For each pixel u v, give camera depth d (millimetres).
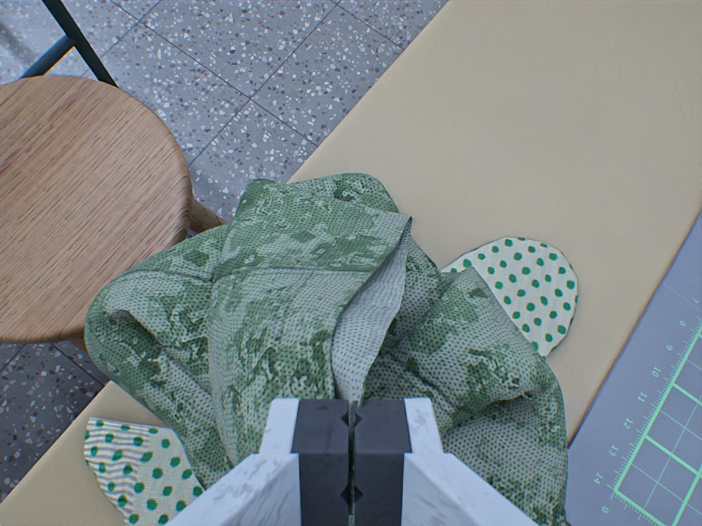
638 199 238
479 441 186
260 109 1065
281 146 1047
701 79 257
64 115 552
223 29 1106
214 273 198
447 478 77
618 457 206
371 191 216
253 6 1126
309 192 207
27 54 1060
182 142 1035
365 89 1094
